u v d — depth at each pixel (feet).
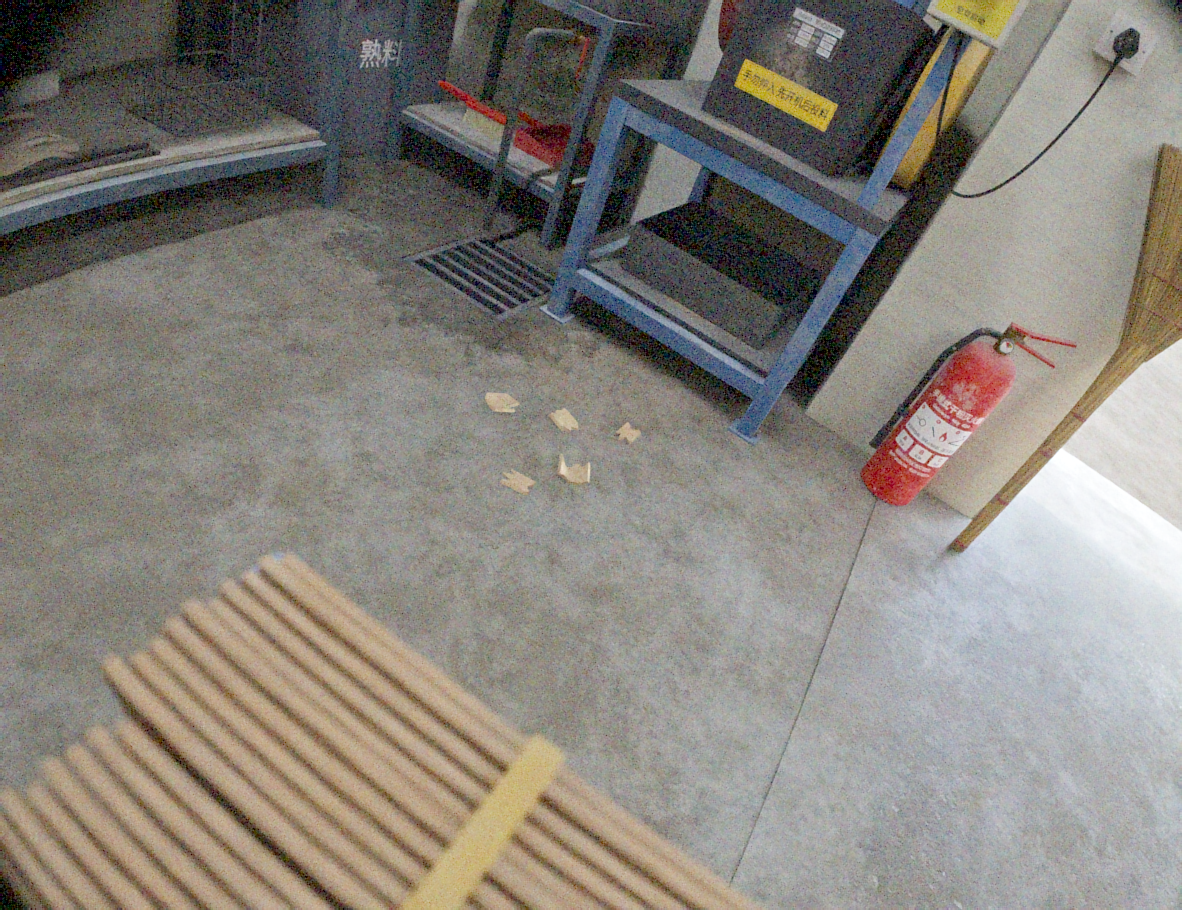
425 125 5.520
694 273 4.485
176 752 0.548
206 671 0.595
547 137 6.044
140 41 4.500
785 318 4.720
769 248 5.223
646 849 0.612
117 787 0.495
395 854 0.543
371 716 0.623
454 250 5.072
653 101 3.706
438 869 0.534
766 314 4.384
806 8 3.314
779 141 3.757
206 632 0.610
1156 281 3.311
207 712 0.567
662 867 0.603
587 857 0.598
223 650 0.606
